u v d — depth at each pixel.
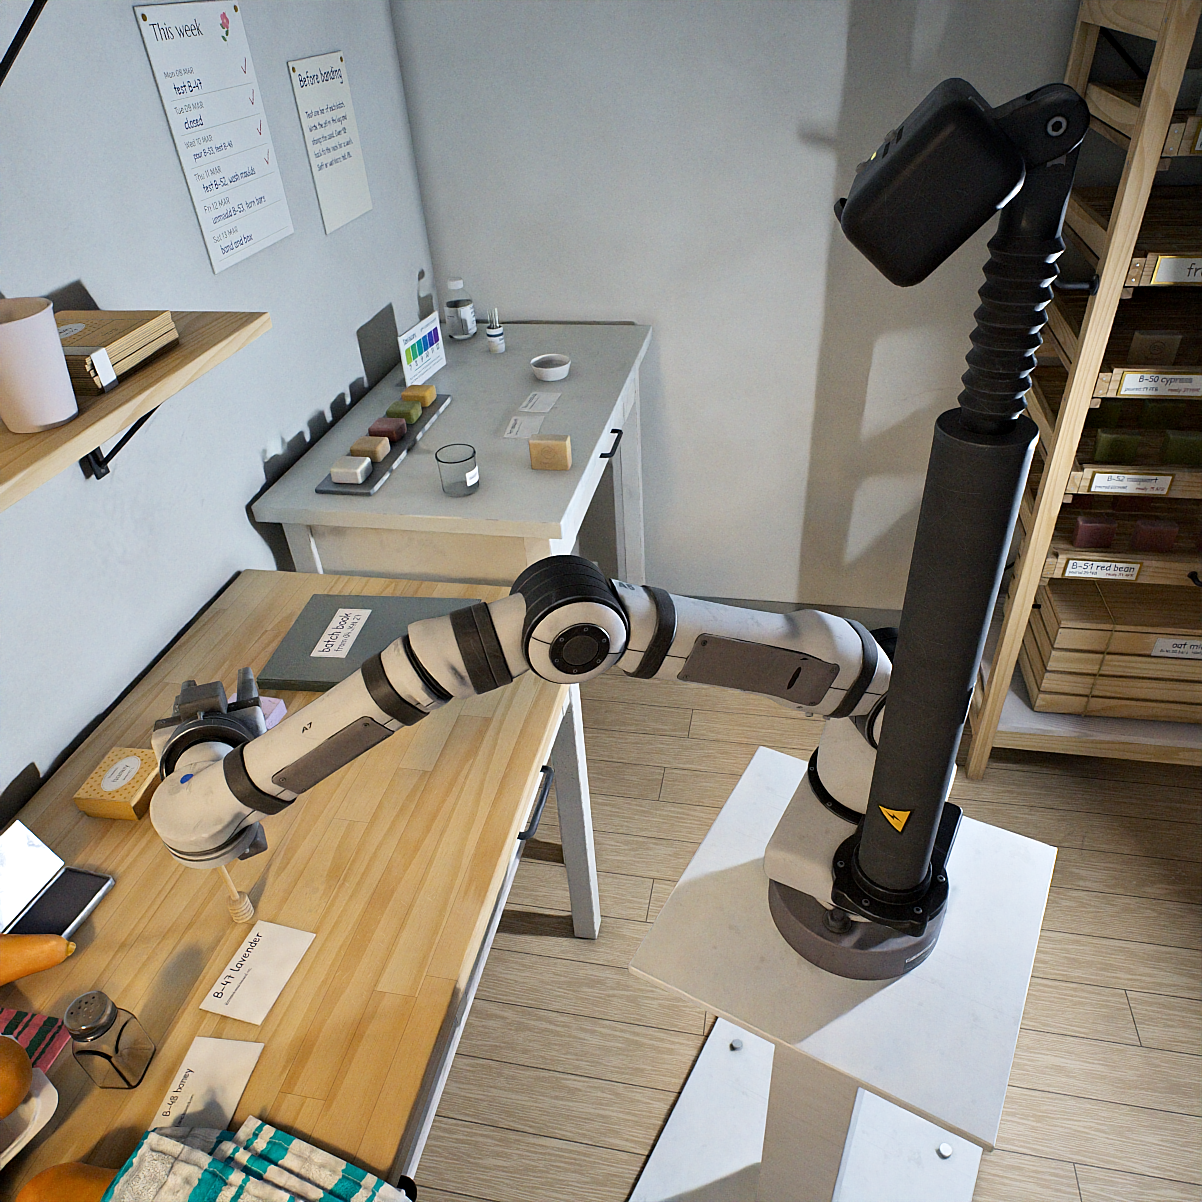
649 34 1.739
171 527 1.266
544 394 1.734
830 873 0.715
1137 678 1.829
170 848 0.589
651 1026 1.578
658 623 0.592
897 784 0.615
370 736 0.582
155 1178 0.656
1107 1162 1.364
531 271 2.060
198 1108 0.738
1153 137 1.240
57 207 1.033
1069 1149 1.382
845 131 1.771
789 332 2.026
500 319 2.144
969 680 0.556
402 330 1.965
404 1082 0.748
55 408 0.800
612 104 1.824
